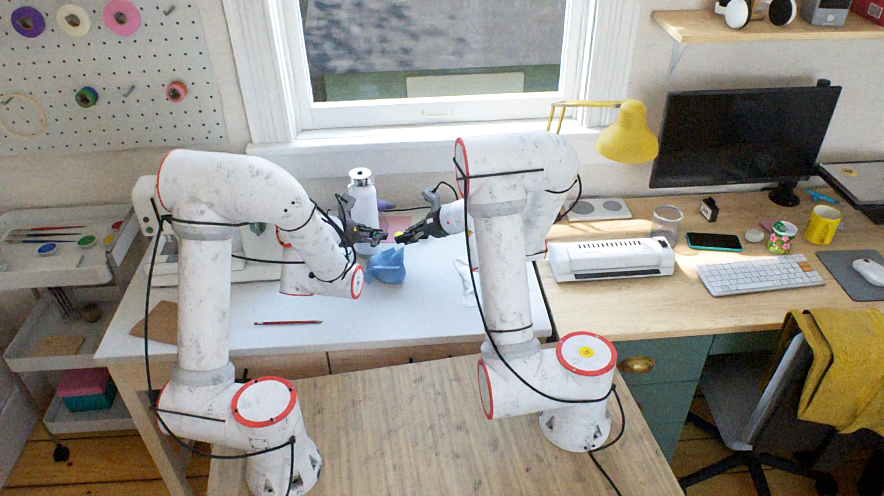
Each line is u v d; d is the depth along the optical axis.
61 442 2.208
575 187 2.053
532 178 1.140
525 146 1.129
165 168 1.070
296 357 1.564
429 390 1.410
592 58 1.773
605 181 2.048
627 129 1.446
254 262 1.696
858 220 1.935
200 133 1.817
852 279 1.701
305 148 1.842
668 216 1.860
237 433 1.112
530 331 1.186
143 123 1.785
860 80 1.896
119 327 1.582
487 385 1.174
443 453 1.277
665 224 1.791
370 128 1.925
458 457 1.268
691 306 1.633
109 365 1.555
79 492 2.048
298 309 1.627
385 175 1.973
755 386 1.764
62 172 1.879
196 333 1.114
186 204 1.065
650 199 2.049
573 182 1.225
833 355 1.271
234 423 1.111
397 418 1.349
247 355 1.530
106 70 1.685
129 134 1.801
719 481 2.047
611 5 1.690
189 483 2.074
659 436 1.845
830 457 1.557
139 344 1.533
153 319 1.601
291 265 1.423
